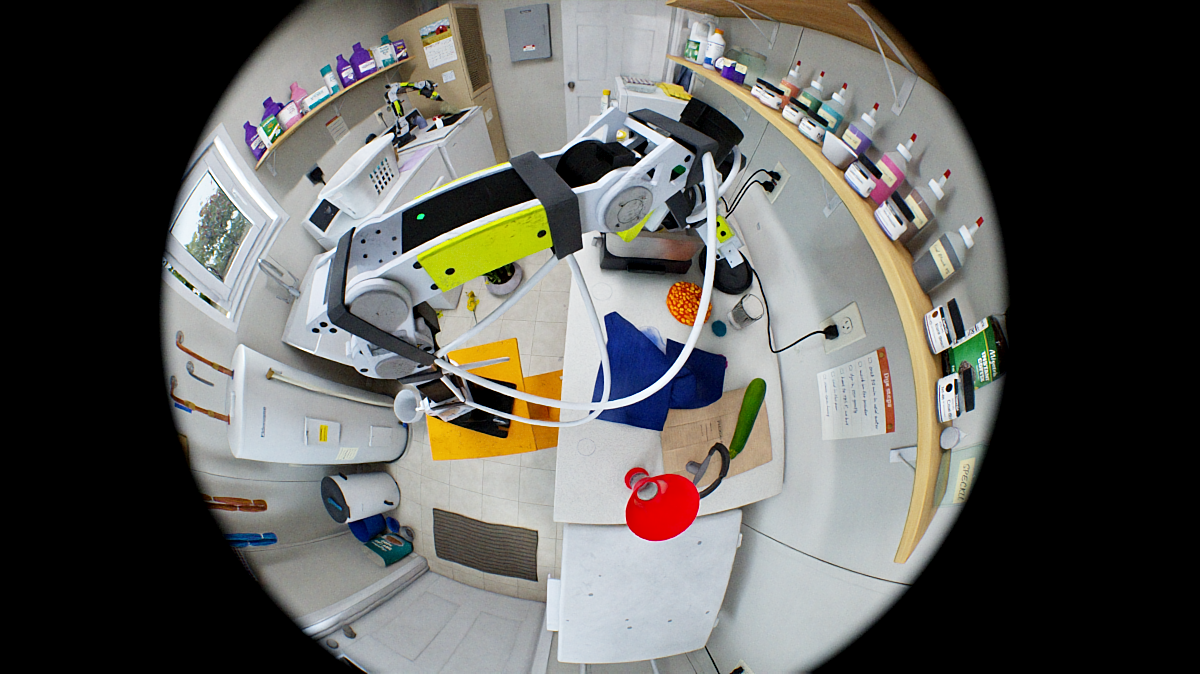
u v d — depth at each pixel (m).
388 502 0.837
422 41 0.674
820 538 0.186
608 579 0.340
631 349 0.531
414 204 0.132
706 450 0.435
